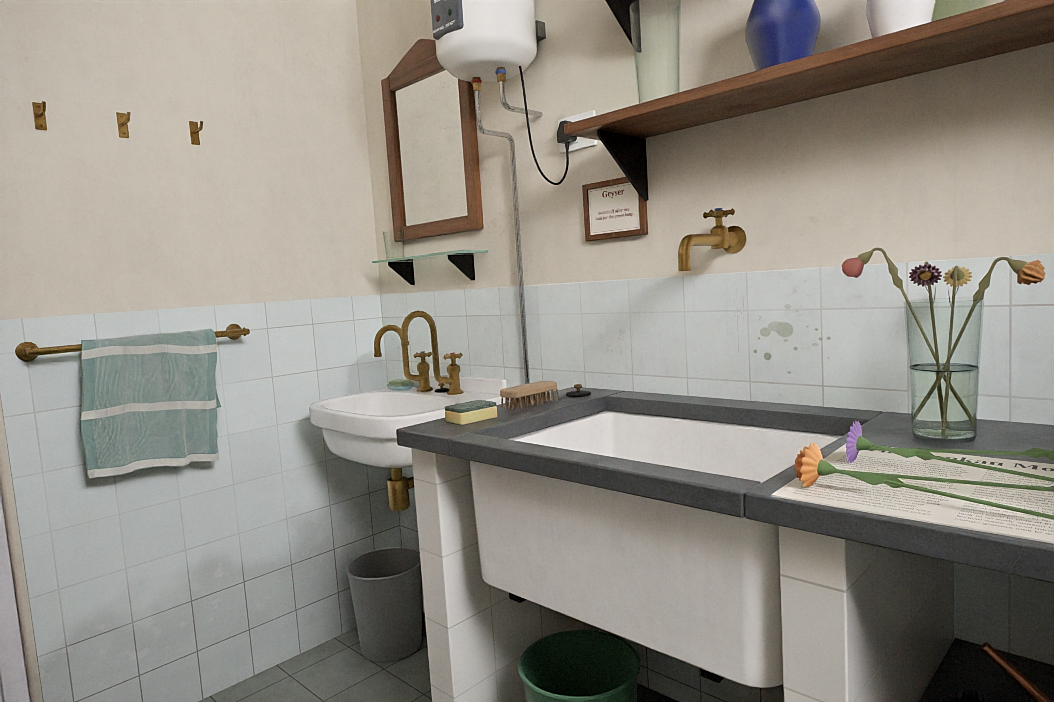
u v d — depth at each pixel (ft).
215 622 6.398
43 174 5.386
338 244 7.284
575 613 3.666
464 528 4.536
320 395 7.137
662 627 3.262
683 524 3.095
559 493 3.626
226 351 6.423
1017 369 3.562
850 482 2.750
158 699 6.050
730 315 4.672
